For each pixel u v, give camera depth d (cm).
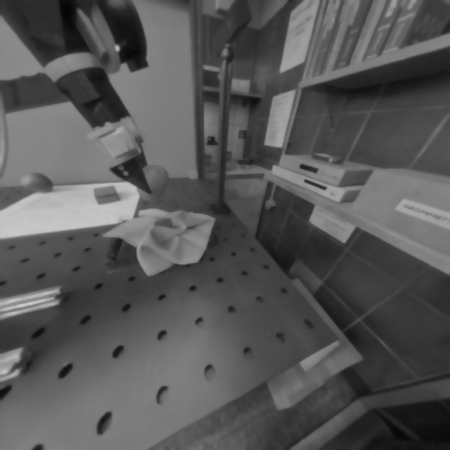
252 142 129.8
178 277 25.8
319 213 77.5
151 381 15.1
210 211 46.8
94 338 18.0
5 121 13.8
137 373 15.6
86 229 36.1
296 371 53.2
